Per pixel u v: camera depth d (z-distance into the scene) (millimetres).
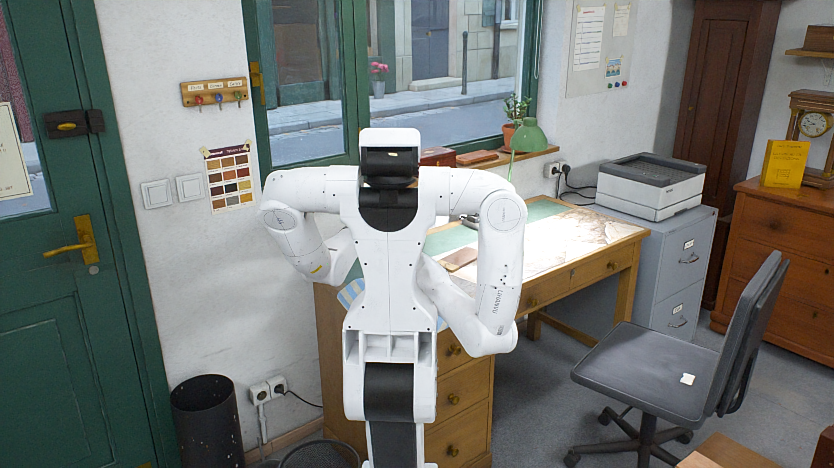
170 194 1848
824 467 1469
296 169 1262
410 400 1310
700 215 2786
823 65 2857
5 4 1481
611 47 2983
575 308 3091
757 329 1797
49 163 1633
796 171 2824
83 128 1631
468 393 2095
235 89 1873
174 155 1830
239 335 2153
